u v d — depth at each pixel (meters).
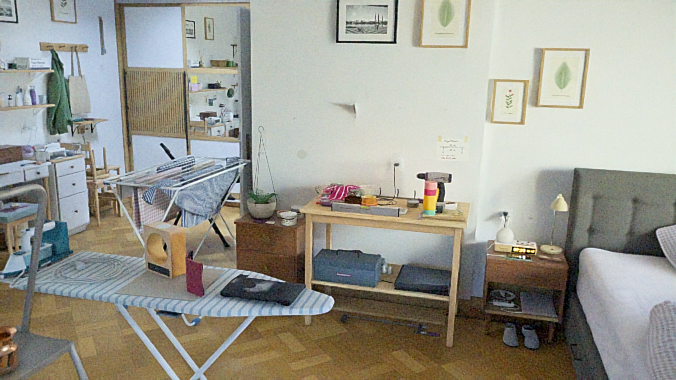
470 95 3.495
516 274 3.289
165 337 3.358
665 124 3.295
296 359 3.145
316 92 3.759
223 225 5.630
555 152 3.494
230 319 3.608
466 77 3.478
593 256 3.202
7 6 4.799
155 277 1.968
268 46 3.780
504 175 3.608
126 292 1.837
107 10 6.066
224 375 2.970
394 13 3.491
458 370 3.070
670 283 2.824
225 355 3.170
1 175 4.340
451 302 3.260
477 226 3.726
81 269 2.029
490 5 3.352
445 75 3.509
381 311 3.733
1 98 4.733
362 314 3.723
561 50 3.332
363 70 3.642
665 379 1.756
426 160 3.658
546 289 3.631
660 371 1.811
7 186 4.977
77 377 2.921
